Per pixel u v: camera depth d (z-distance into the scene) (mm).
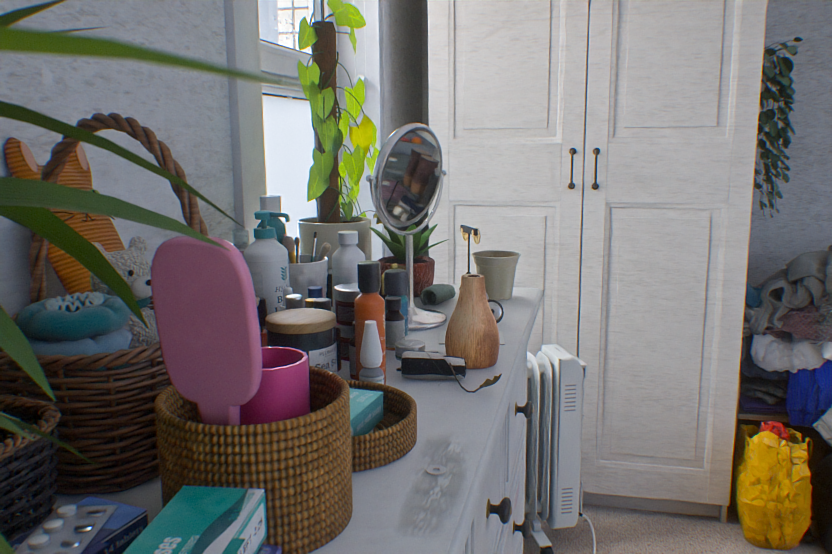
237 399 511
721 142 2210
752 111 2175
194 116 1283
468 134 2383
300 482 530
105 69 1045
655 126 2249
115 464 633
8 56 871
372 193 1120
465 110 2369
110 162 1063
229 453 510
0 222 868
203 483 519
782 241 2778
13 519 506
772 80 2418
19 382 601
